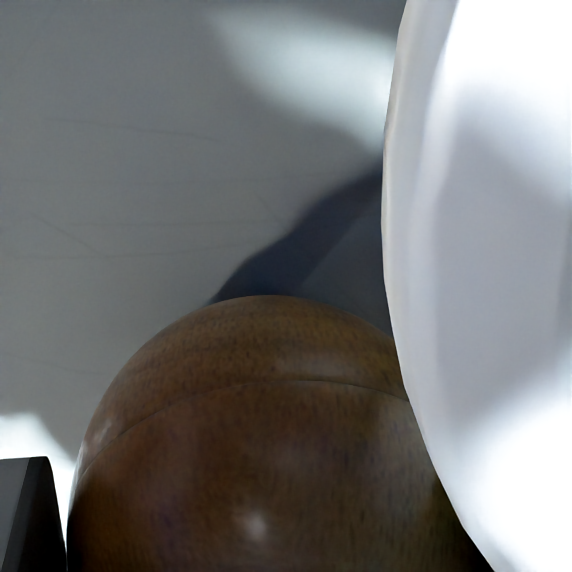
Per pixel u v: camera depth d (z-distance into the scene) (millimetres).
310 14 149
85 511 146
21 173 160
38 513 141
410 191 50
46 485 148
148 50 151
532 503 61
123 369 160
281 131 159
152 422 144
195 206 165
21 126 156
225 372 145
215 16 148
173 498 137
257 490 134
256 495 134
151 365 153
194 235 168
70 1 146
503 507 61
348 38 152
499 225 50
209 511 134
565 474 60
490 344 54
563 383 56
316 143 161
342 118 159
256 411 140
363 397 144
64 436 190
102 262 170
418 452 142
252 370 145
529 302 53
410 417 145
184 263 171
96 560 142
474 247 51
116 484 143
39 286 172
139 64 152
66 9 146
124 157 160
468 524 63
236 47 151
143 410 147
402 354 58
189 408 143
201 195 164
